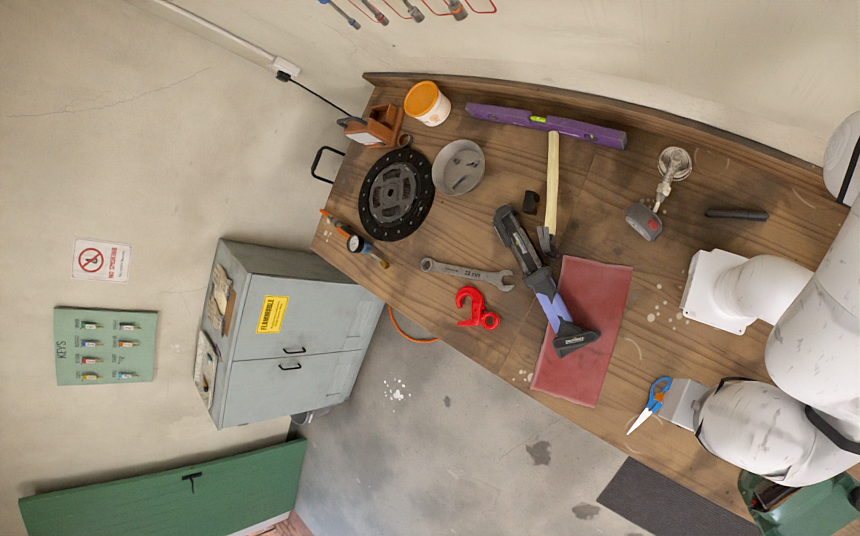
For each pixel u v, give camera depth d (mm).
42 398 916
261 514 2206
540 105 727
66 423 1029
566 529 1327
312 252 2024
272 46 981
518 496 1495
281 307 1467
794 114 275
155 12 806
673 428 508
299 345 1644
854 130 125
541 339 682
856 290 108
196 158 1260
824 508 216
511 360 713
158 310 1352
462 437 1717
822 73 197
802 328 143
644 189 591
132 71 881
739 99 326
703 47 286
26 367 840
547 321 680
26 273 787
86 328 1022
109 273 1096
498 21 449
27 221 747
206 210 1397
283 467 2295
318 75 1205
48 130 714
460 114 856
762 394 181
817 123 258
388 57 826
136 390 1344
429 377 1876
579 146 674
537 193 720
